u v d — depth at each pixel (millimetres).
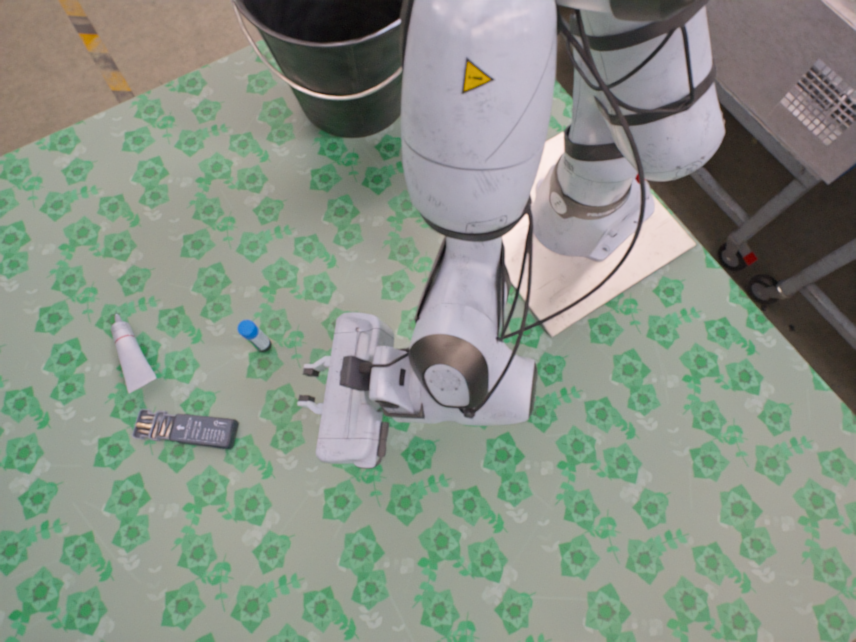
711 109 572
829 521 814
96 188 981
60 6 2087
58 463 828
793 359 893
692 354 894
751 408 866
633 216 955
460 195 395
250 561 787
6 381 868
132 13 2082
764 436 852
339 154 1011
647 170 613
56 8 2084
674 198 1851
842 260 1389
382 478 825
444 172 384
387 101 947
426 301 617
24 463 828
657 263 936
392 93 936
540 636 760
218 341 892
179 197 978
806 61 1220
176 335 895
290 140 1020
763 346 900
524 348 894
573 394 870
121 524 802
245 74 1067
